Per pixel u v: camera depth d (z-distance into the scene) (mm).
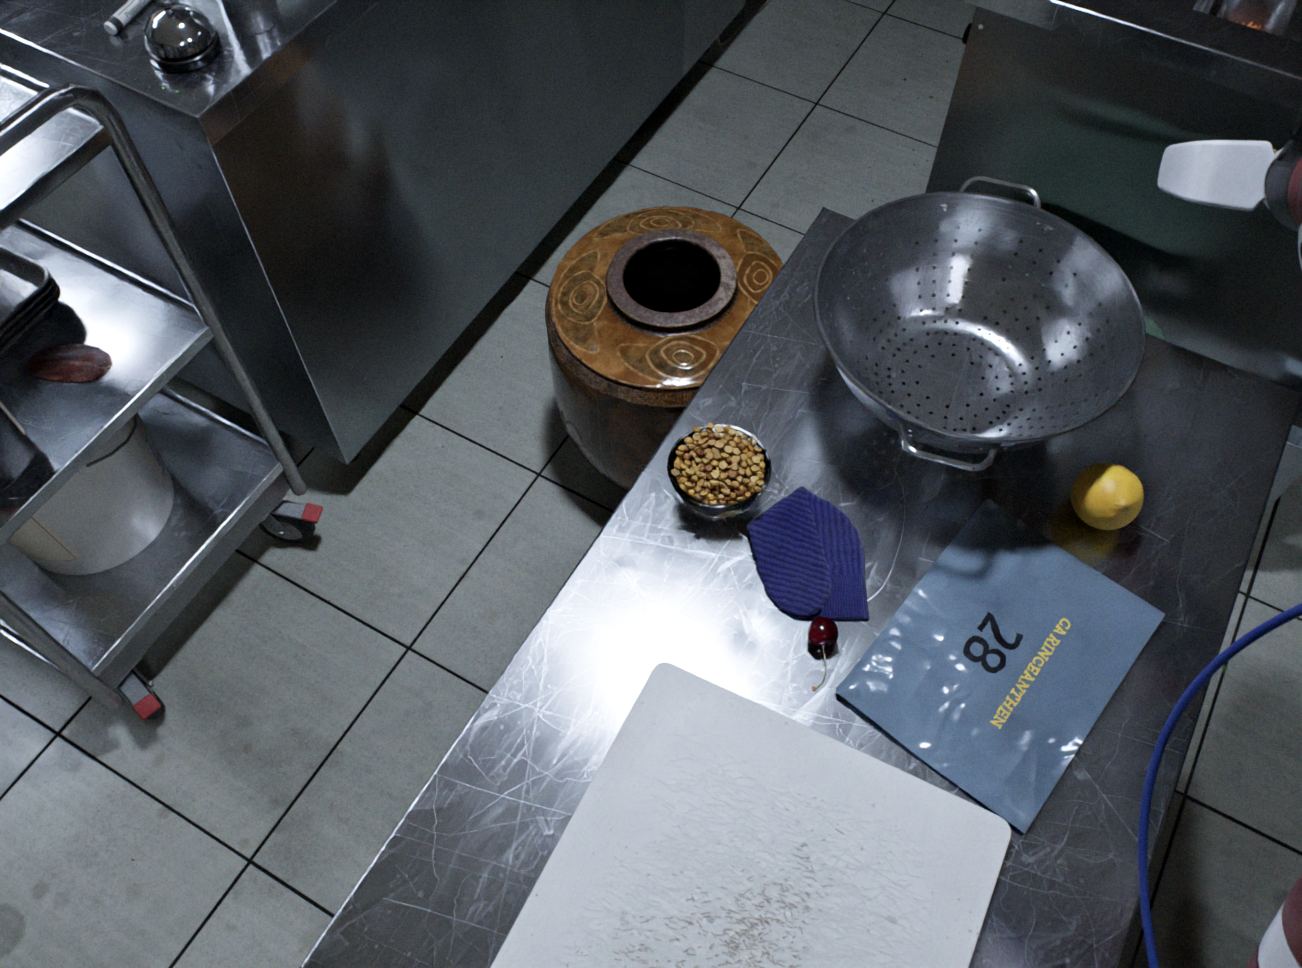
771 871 799
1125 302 965
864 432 1026
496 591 1885
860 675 885
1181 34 1346
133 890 1620
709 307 1596
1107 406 892
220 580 1895
